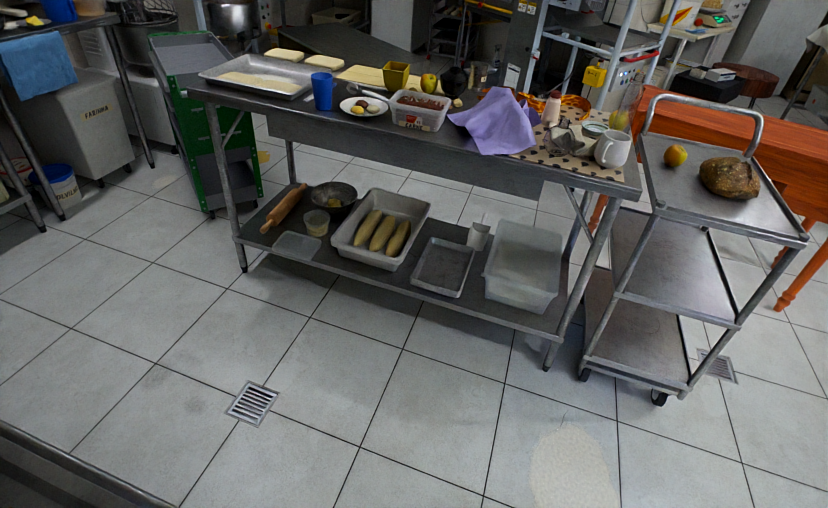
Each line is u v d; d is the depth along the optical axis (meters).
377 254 1.795
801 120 4.554
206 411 1.541
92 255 2.116
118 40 2.598
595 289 1.907
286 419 1.544
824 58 4.678
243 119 2.191
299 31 3.436
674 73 4.004
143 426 1.480
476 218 2.625
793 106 4.330
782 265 1.193
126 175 2.698
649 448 1.564
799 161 1.857
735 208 1.252
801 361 1.942
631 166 1.318
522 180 1.412
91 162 2.415
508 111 1.329
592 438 1.577
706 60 4.178
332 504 1.340
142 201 2.497
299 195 2.184
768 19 4.685
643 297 1.396
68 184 2.342
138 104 2.771
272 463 1.422
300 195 2.192
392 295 2.068
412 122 1.390
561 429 1.596
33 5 2.276
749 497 1.453
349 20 5.215
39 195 2.465
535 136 1.424
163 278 2.034
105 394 1.559
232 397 1.593
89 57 2.748
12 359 1.638
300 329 1.865
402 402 1.635
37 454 0.548
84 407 1.514
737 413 1.705
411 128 1.403
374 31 4.903
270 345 1.788
